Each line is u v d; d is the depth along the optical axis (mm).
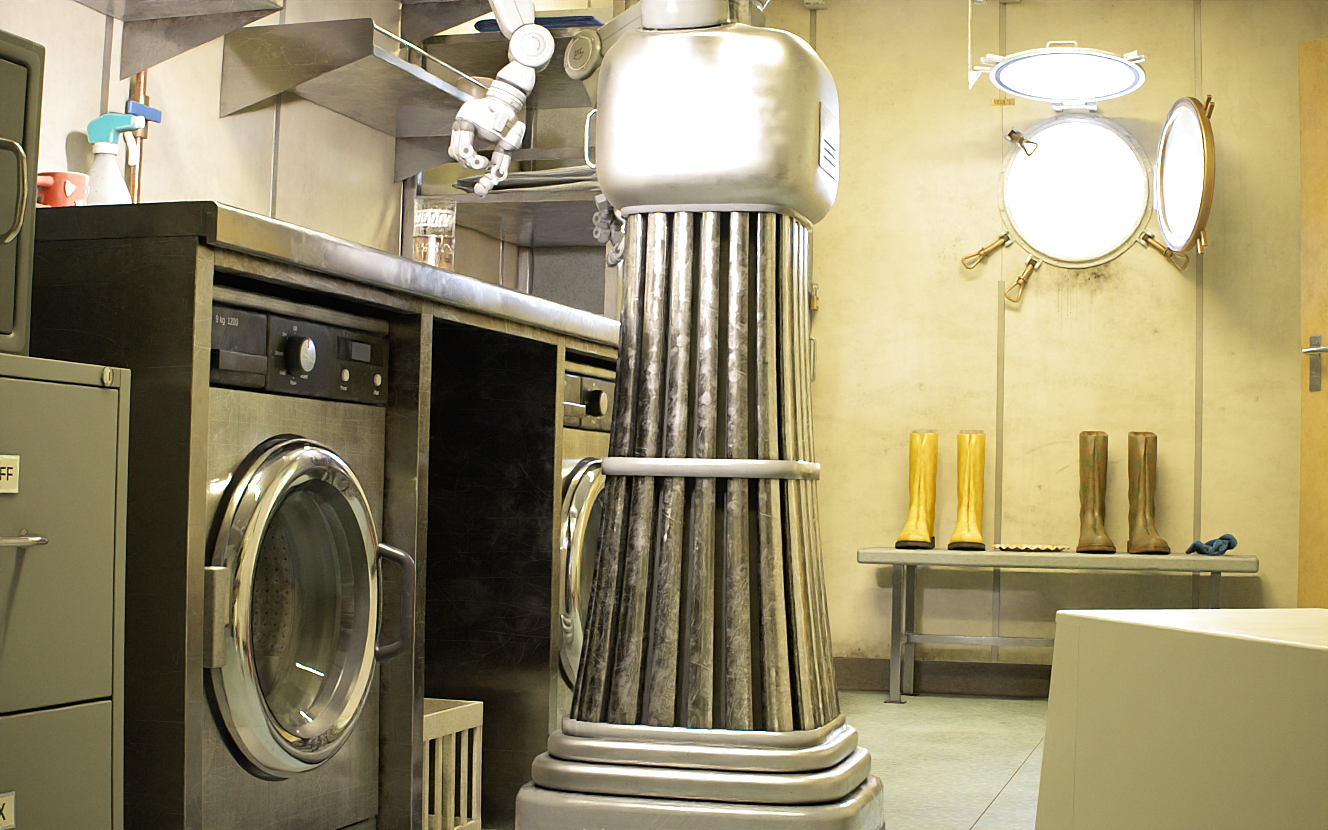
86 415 1976
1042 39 5835
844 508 5945
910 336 5911
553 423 3317
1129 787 1449
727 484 2908
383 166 4096
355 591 2615
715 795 2820
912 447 5732
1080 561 5408
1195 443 5665
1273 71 5643
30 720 1876
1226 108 5677
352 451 2660
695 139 2906
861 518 5929
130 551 2155
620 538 2950
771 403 2919
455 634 3351
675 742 2873
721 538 2922
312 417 2540
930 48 5928
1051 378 5790
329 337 2577
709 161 2901
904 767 4213
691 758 2849
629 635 2918
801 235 3050
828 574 5950
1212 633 1341
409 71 3482
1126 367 5731
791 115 2894
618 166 2943
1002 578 5806
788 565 2914
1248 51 5665
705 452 2918
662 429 2960
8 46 1979
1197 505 5656
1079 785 1531
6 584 1839
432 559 3367
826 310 5984
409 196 4180
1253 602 5602
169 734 2133
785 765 2824
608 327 3507
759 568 2896
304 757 2419
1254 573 5605
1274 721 1255
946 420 5871
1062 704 1568
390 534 2762
